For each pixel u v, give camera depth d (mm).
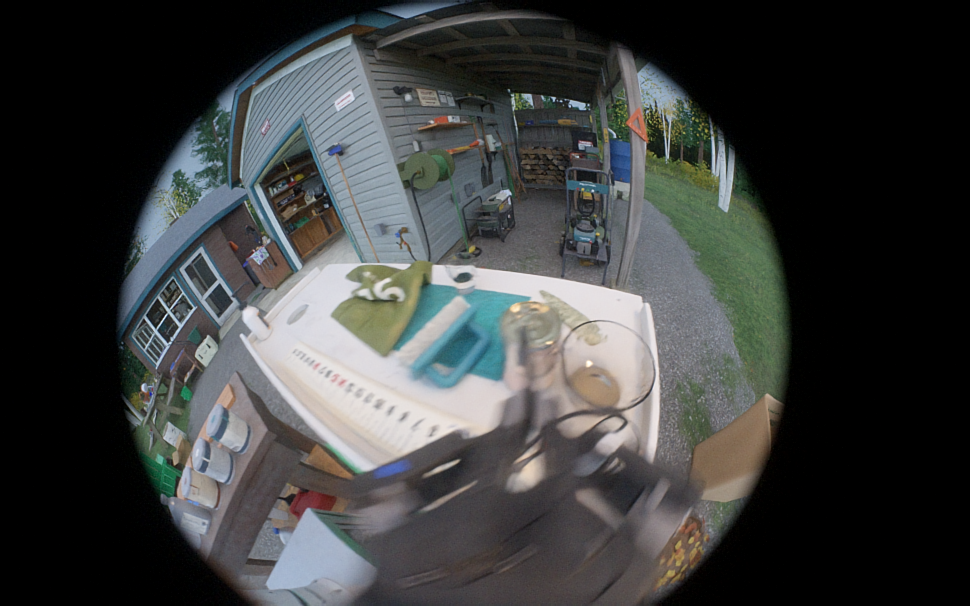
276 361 460
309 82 784
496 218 2461
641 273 1667
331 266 826
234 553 219
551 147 3406
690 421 763
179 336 2502
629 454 57
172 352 2316
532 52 801
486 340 361
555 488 51
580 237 1552
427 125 1411
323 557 283
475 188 2401
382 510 61
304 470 565
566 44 453
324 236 4445
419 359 309
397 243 1950
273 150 1533
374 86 884
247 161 1812
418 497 74
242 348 2482
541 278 470
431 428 296
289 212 3282
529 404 121
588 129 2691
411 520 52
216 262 3173
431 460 79
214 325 3467
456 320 344
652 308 1377
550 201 3302
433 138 1658
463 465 89
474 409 311
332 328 522
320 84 820
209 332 3349
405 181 1553
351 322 505
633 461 53
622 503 52
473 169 2452
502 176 3285
